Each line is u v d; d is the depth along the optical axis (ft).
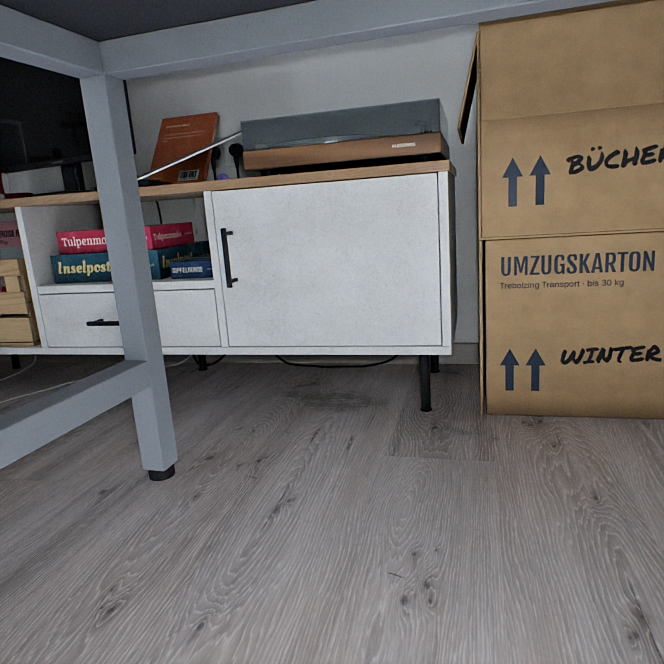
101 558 2.455
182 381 4.999
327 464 3.193
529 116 3.247
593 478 2.831
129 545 2.538
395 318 3.640
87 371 5.566
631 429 3.364
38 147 4.722
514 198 3.373
